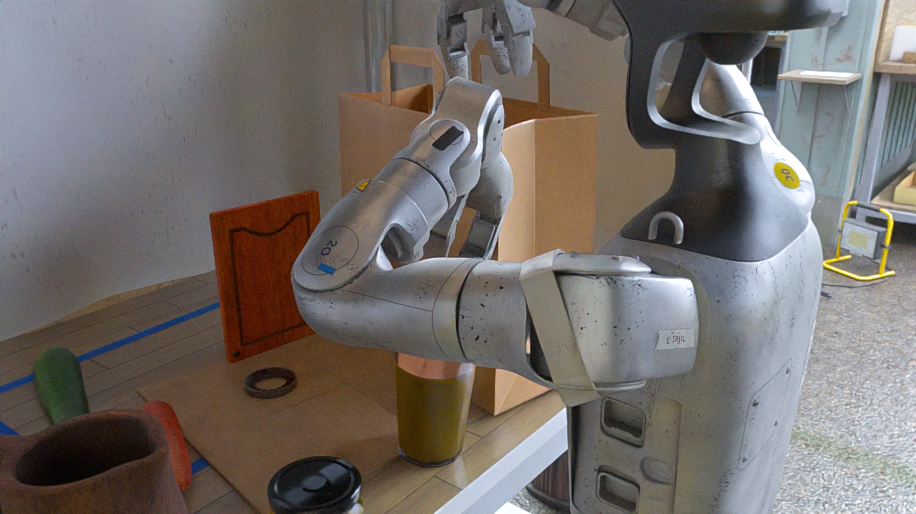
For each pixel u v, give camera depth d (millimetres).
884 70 3597
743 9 452
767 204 514
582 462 565
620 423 544
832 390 2542
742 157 512
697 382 480
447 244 706
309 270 537
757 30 455
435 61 856
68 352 969
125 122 1201
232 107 1346
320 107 1506
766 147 652
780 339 510
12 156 1077
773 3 446
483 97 630
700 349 473
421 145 600
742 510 548
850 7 3480
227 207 1369
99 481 518
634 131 534
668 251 489
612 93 1292
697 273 474
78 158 1167
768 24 451
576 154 891
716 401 483
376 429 884
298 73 1436
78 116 1153
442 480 804
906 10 3808
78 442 601
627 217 1345
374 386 974
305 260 545
